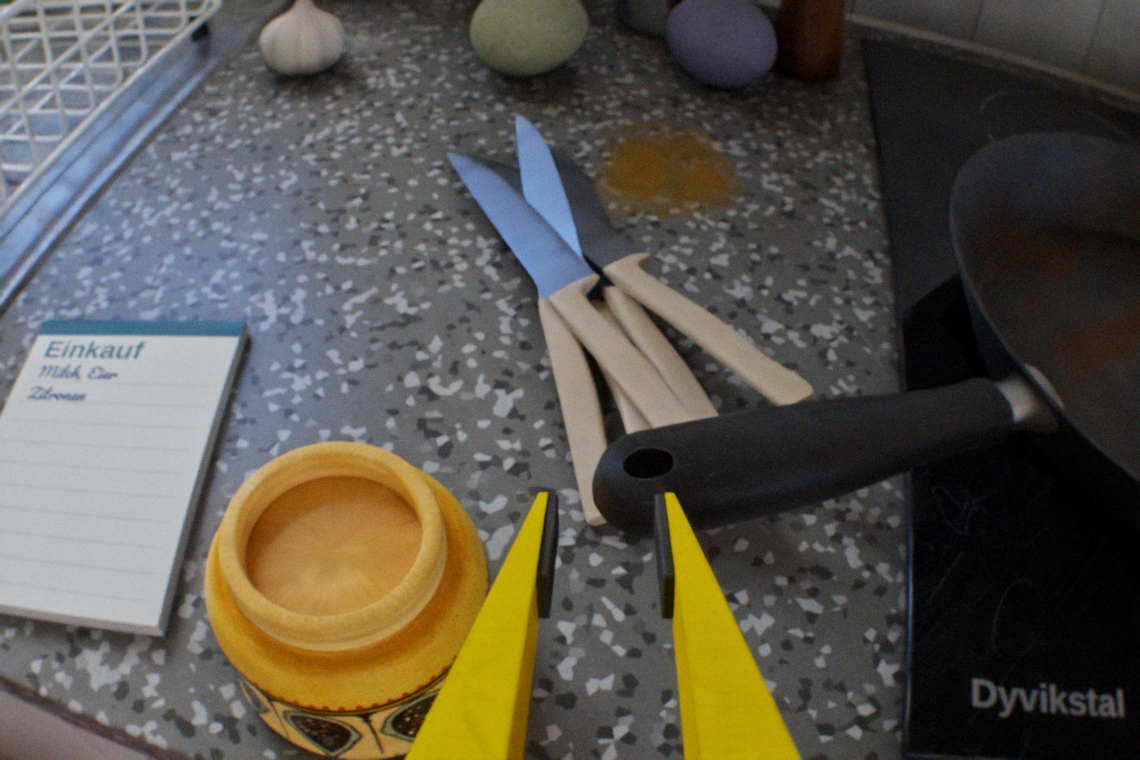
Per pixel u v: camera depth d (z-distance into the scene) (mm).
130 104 511
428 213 438
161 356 356
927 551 309
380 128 491
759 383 320
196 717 260
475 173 446
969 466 336
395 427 347
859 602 301
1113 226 445
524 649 125
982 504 323
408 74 535
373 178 457
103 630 278
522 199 422
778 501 234
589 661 284
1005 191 422
